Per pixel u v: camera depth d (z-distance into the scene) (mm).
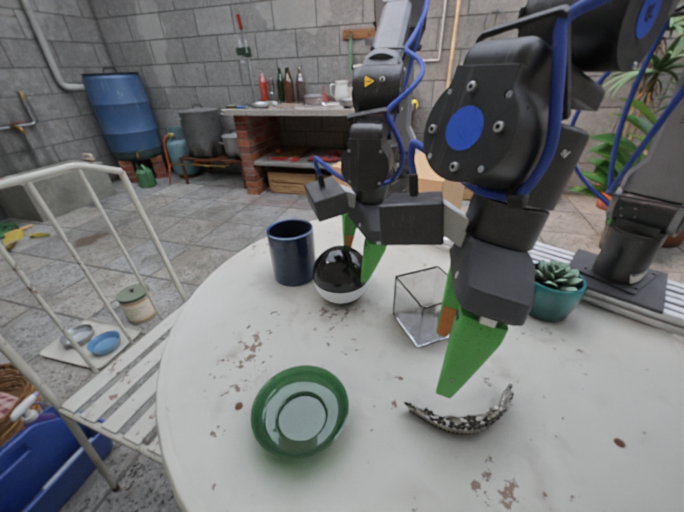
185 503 290
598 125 2500
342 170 365
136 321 1528
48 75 2946
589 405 361
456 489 294
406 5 456
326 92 2976
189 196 3118
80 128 3263
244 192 3162
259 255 680
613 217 478
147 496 909
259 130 2956
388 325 483
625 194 453
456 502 286
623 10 153
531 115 153
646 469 303
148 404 1163
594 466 307
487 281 193
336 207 415
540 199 201
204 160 3224
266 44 2916
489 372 404
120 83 3083
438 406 367
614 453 316
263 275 613
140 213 841
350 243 549
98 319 1581
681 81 363
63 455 979
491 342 201
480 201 222
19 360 620
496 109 155
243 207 2817
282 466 317
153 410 669
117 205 2967
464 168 170
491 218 215
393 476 306
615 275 487
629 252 464
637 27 164
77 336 1471
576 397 370
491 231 217
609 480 296
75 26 3109
